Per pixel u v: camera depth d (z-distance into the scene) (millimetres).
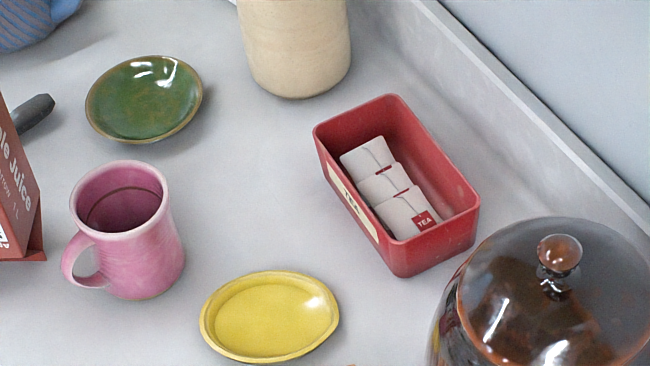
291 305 1168
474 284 953
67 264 1131
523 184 1222
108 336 1173
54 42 1401
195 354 1154
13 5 1336
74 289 1207
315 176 1261
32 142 1319
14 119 1305
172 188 1268
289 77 1288
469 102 1243
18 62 1388
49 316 1192
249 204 1248
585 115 1110
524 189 1222
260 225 1232
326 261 1200
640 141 1053
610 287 928
